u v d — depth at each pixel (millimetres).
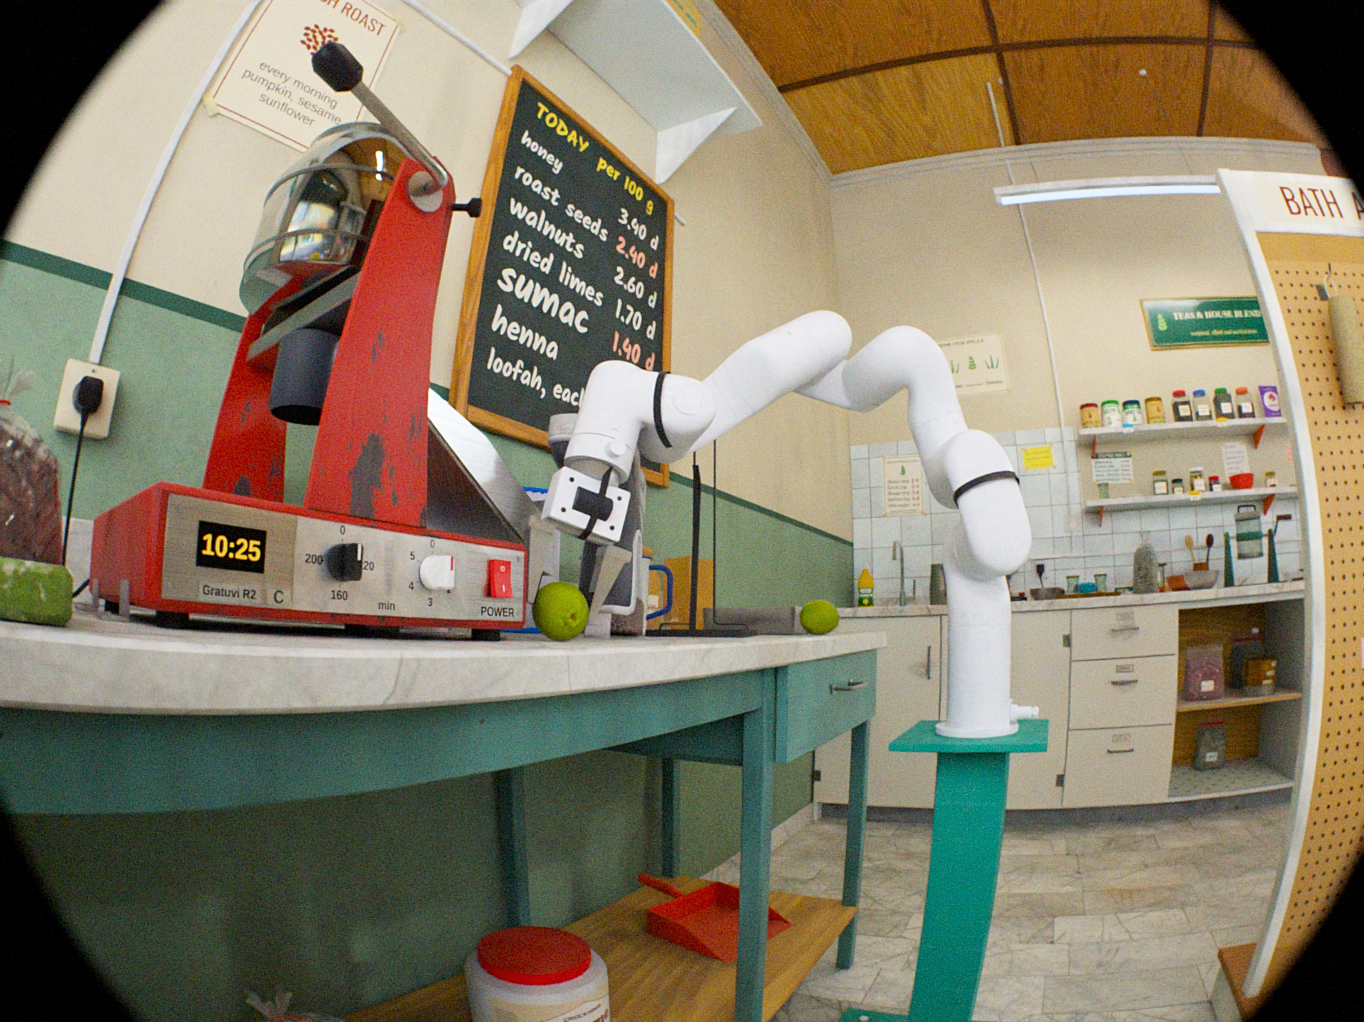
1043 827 2161
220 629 415
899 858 2057
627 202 1629
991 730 824
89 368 521
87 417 513
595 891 1359
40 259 446
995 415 3001
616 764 1478
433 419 633
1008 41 2205
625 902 1375
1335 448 680
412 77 988
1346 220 639
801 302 2865
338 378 462
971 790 829
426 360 544
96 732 214
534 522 699
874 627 2595
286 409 592
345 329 471
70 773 195
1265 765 1935
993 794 812
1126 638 2093
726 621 1266
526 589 694
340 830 838
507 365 1232
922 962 811
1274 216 734
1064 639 2216
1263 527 2242
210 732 277
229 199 703
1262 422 2132
